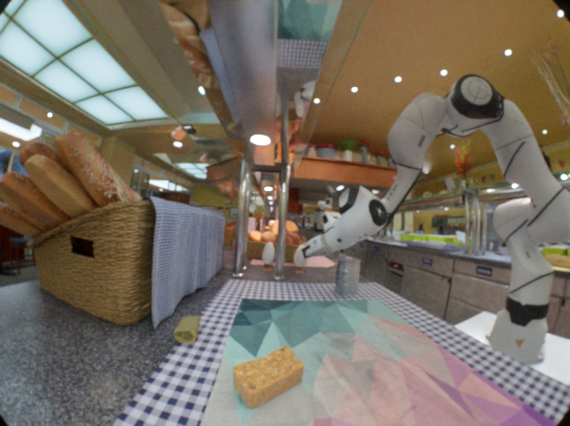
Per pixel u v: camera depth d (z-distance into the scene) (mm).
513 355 149
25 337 79
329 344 253
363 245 2566
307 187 5690
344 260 478
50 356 88
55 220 188
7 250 1019
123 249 221
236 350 227
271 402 142
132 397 105
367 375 178
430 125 317
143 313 259
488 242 1117
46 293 198
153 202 255
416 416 99
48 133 1638
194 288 406
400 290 1632
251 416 121
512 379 75
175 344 216
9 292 119
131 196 254
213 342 239
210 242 503
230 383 163
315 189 5922
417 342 231
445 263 1130
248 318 326
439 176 4504
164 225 278
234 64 179
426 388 132
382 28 1009
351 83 1793
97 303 213
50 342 107
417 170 391
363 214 381
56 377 70
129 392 110
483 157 2697
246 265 755
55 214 183
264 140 390
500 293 624
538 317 132
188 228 368
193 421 103
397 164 406
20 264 1169
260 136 372
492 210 1110
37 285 202
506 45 535
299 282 576
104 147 3038
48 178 134
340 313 363
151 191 10713
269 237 939
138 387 121
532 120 1095
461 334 218
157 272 262
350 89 1899
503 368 102
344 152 3044
